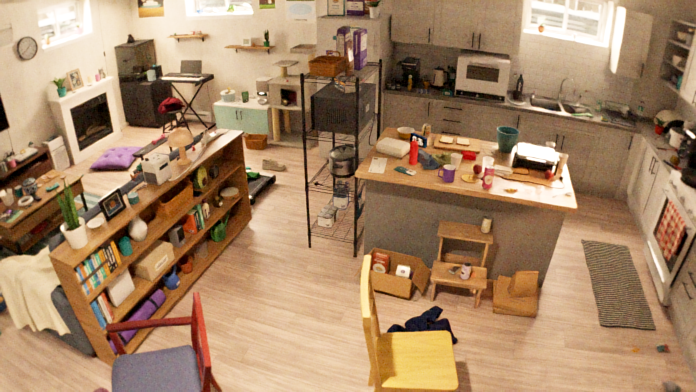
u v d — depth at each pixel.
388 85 4.601
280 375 2.544
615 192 4.357
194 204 3.089
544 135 4.312
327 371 2.580
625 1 3.775
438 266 3.091
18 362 2.386
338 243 3.754
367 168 2.985
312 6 5.019
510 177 2.883
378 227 3.424
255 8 5.253
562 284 3.223
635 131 3.871
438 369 2.044
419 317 2.863
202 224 3.272
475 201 3.040
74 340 2.383
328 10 4.439
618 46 3.815
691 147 3.005
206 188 3.284
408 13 4.410
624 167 4.127
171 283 3.035
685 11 3.563
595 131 4.085
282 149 5.458
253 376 2.528
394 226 3.370
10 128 4.257
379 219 3.384
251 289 3.233
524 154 2.961
